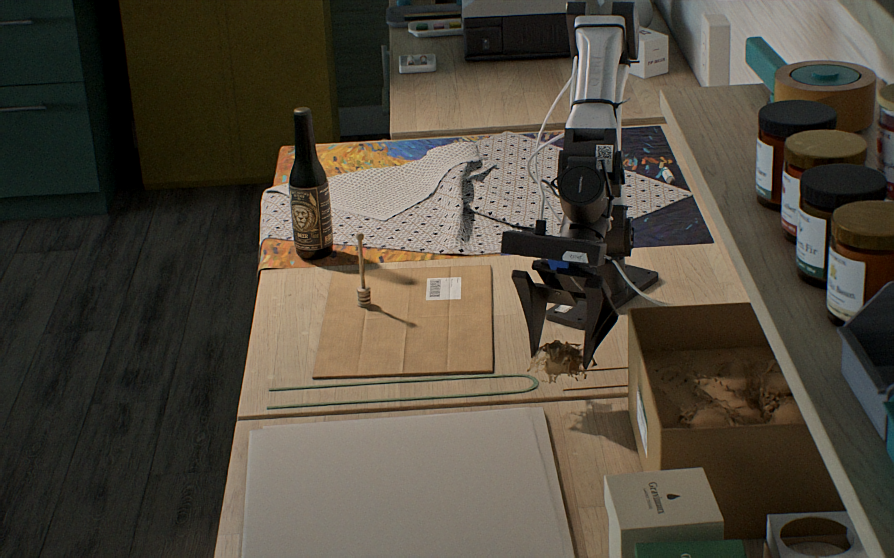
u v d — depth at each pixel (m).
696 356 2.038
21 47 4.922
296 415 2.130
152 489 3.711
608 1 3.478
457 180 2.728
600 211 2.050
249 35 5.171
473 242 2.586
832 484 1.792
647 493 1.683
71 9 4.881
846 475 1.175
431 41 3.592
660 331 2.044
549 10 3.387
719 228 1.620
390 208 2.723
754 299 1.466
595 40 2.197
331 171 2.905
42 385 4.191
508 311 2.365
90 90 5.053
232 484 1.977
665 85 3.243
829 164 1.470
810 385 1.296
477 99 3.223
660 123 3.087
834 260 1.363
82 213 5.209
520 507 1.885
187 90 5.237
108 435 3.943
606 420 2.070
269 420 2.113
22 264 4.893
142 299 4.629
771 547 1.736
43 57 4.936
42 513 3.643
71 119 5.017
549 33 3.406
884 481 1.165
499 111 3.152
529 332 2.085
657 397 1.950
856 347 1.260
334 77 5.596
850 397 1.276
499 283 2.452
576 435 2.041
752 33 2.713
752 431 1.764
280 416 2.129
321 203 2.524
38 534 3.568
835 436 1.224
